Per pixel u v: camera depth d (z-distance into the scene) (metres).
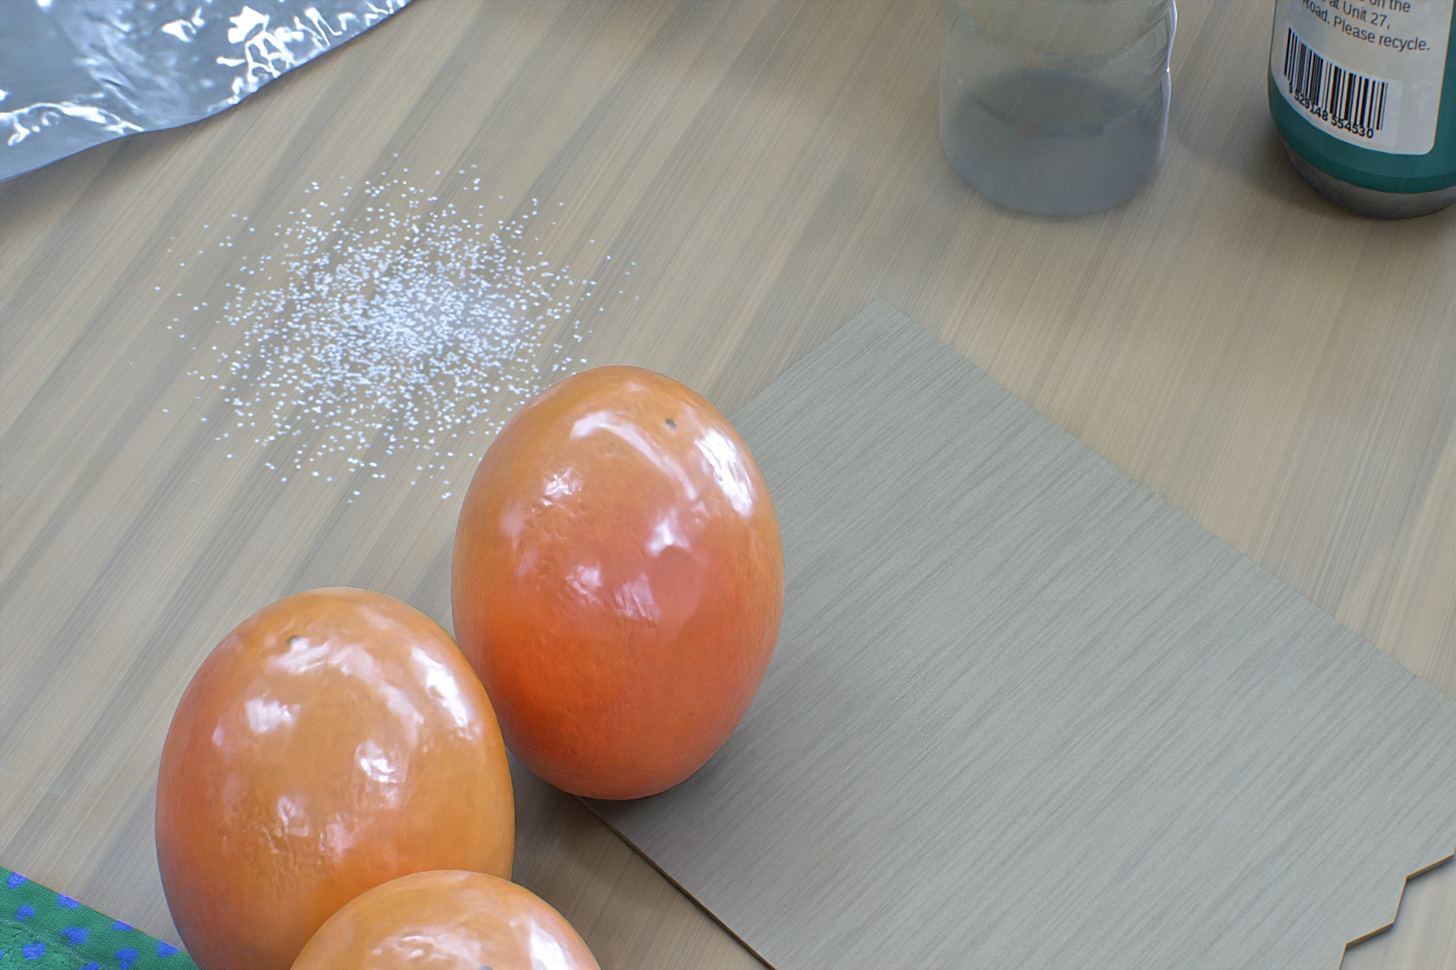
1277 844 0.705
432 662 0.638
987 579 0.761
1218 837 0.707
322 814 0.618
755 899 0.693
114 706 0.733
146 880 0.698
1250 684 0.738
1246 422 0.803
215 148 0.876
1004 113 0.890
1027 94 0.896
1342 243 0.852
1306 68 0.844
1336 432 0.801
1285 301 0.836
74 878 0.698
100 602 0.756
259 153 0.874
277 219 0.855
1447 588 0.763
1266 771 0.720
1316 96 0.844
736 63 0.905
